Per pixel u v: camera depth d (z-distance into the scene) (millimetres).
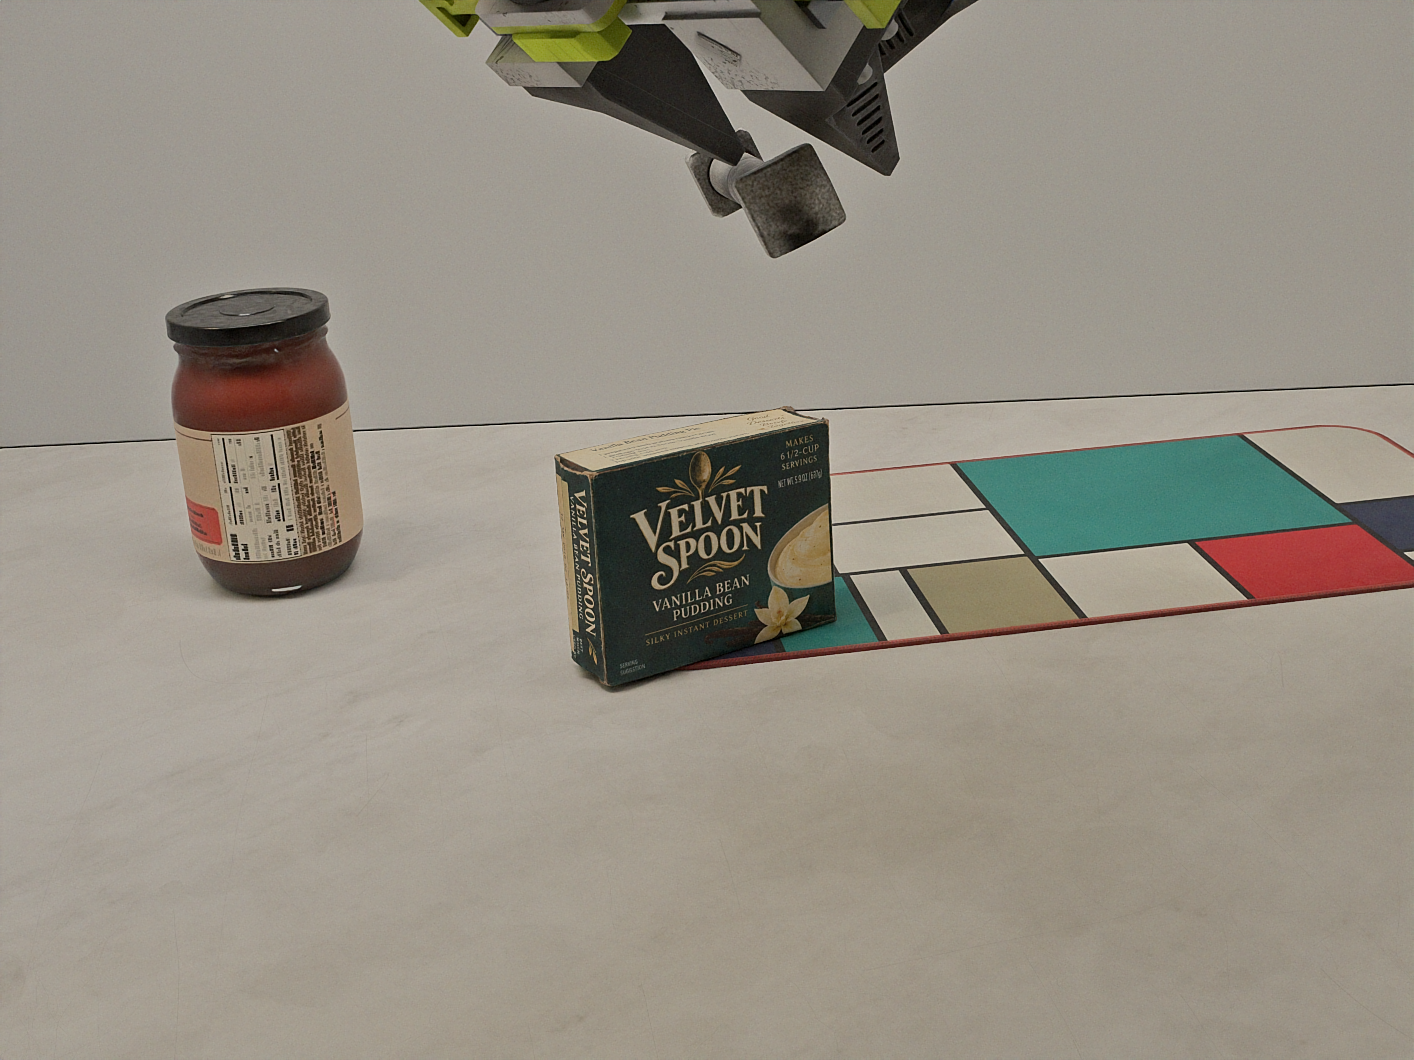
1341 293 1036
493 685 746
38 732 726
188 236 1033
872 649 758
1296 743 665
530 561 869
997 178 1015
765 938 568
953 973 546
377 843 633
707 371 1057
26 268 1040
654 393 1062
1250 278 1033
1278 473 923
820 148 1011
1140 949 552
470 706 729
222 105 1006
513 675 753
